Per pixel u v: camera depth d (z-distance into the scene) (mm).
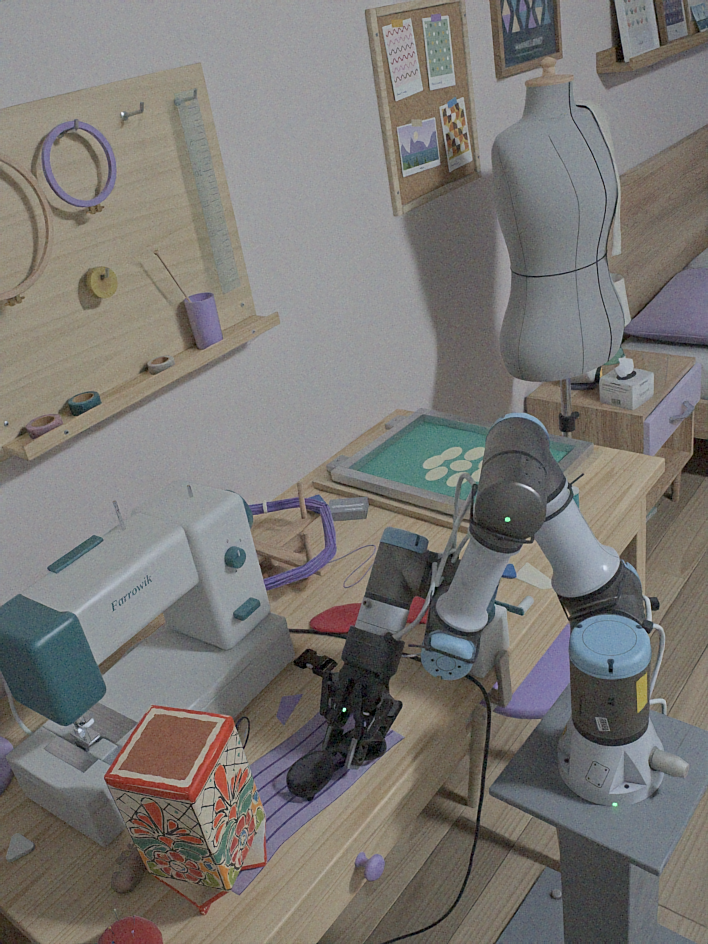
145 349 1419
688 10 2860
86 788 1042
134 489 1485
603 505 1553
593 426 2438
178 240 1428
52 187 1199
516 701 1563
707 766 1031
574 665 962
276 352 1696
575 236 1769
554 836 1812
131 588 1068
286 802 1084
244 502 1247
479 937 1643
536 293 1840
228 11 1441
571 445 1679
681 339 2741
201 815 849
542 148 1681
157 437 1503
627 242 2821
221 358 1585
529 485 889
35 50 1192
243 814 936
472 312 2238
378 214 1860
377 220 1862
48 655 975
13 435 1261
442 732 1149
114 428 1427
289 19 1552
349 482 1717
